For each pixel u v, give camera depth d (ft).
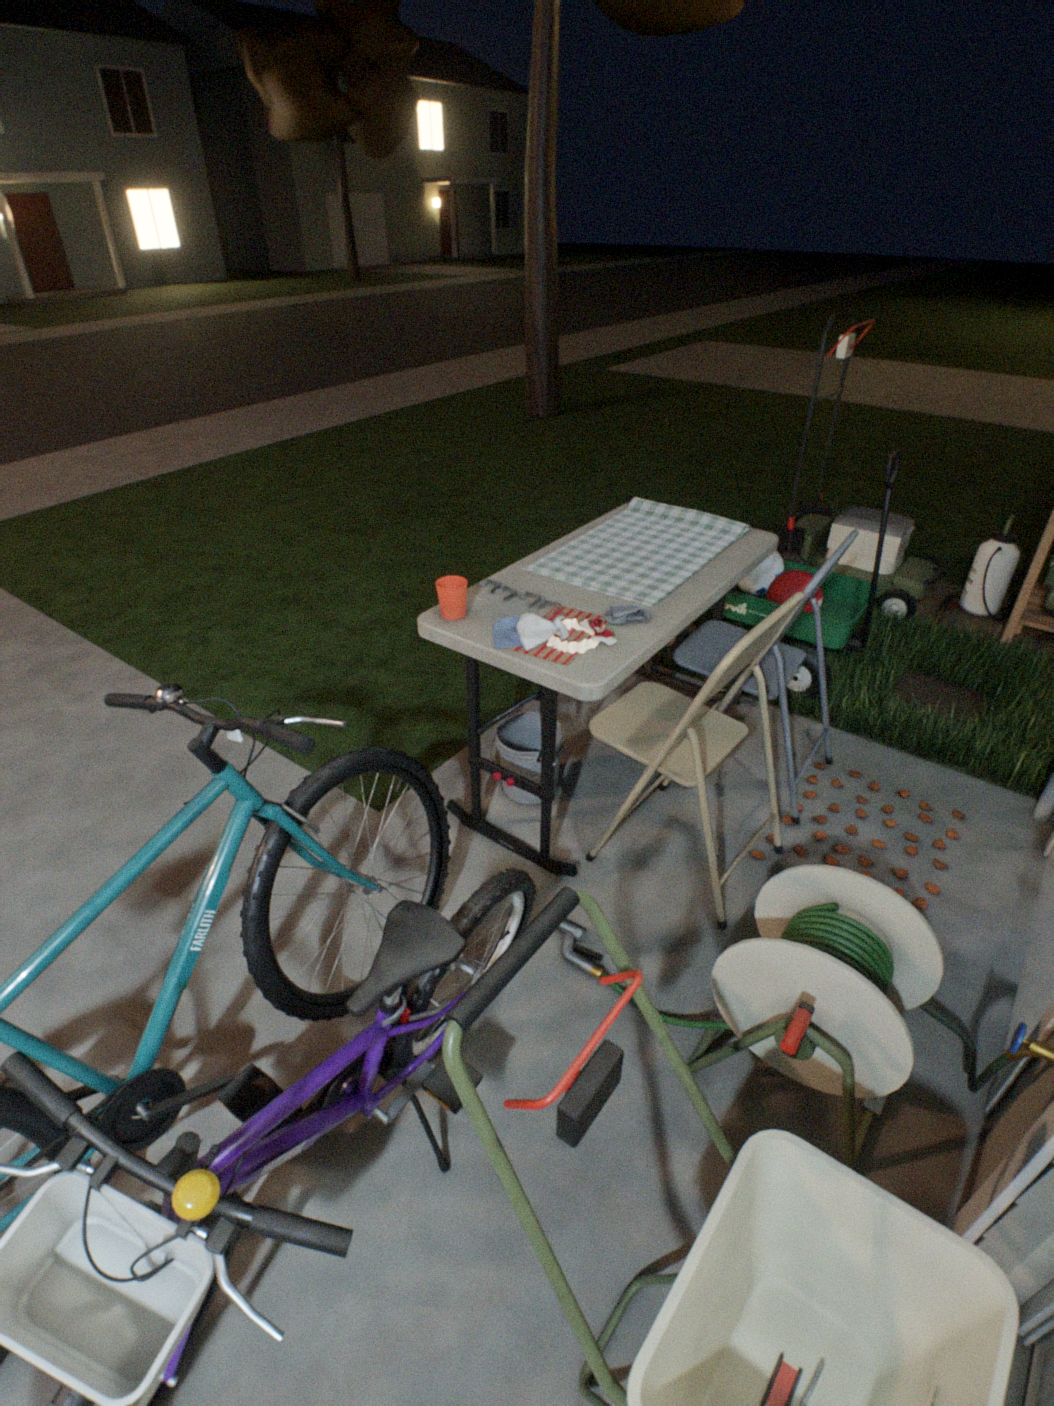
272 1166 3.827
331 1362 4.183
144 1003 6.146
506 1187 2.592
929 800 8.179
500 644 6.258
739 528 8.280
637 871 7.356
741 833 7.783
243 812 4.758
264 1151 3.794
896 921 4.961
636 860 7.478
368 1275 4.550
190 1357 4.192
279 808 4.859
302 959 6.516
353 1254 4.646
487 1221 4.805
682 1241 4.697
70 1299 2.895
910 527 11.597
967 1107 5.375
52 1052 4.062
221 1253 2.750
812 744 9.039
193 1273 3.042
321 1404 4.024
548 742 6.527
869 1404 3.119
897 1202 3.136
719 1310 3.203
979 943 6.587
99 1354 2.793
